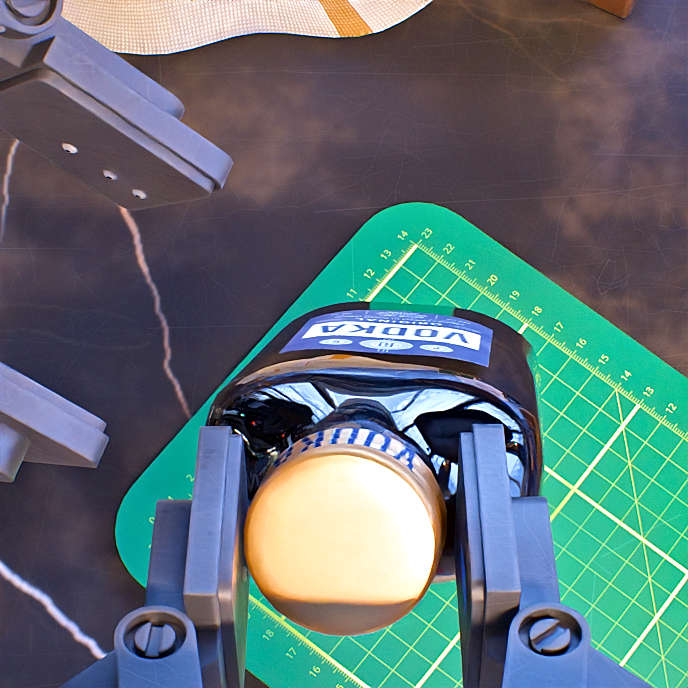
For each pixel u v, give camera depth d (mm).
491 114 621
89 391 574
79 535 555
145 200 285
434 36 633
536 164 614
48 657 539
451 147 615
